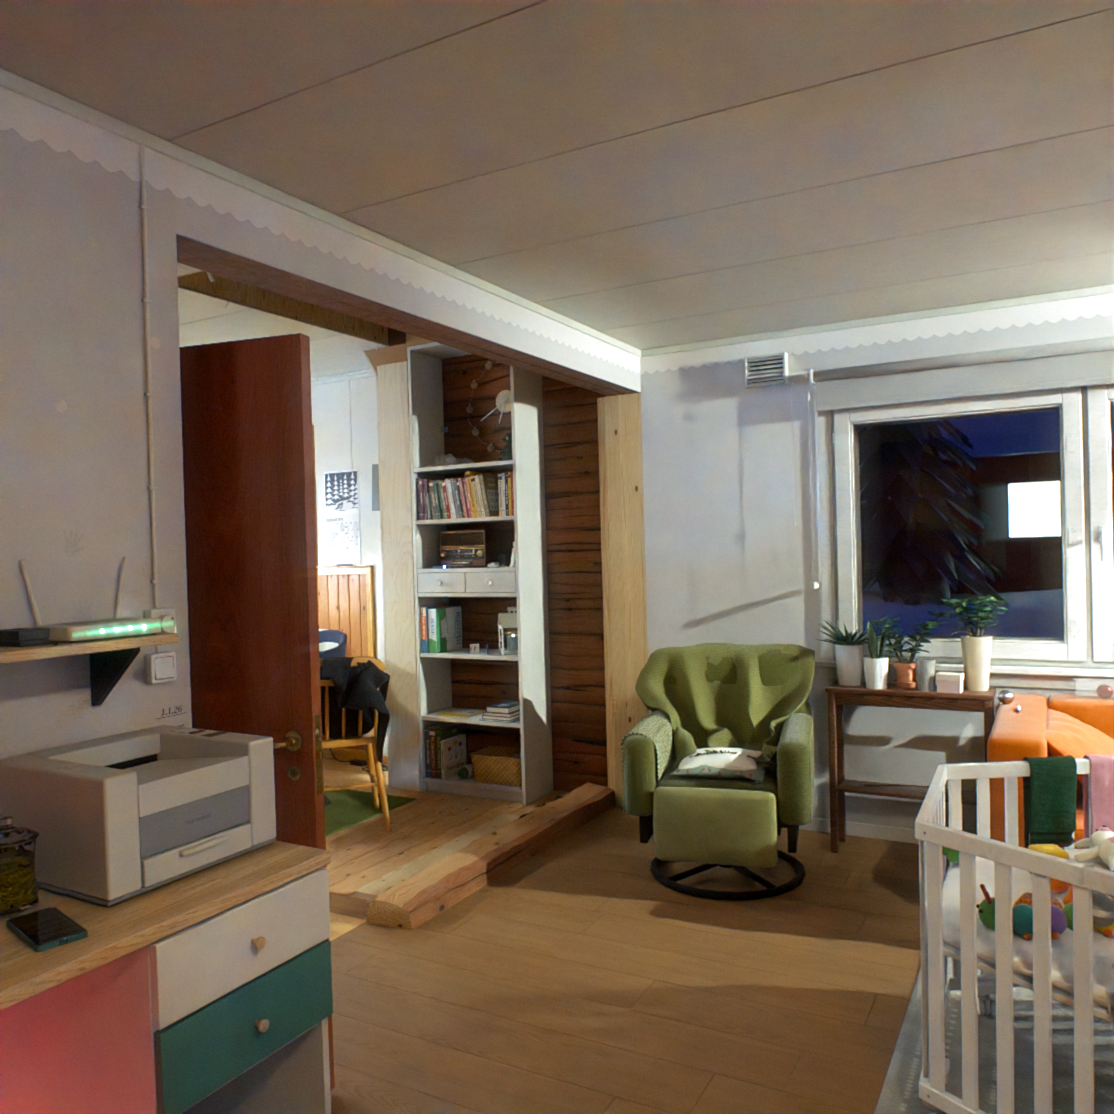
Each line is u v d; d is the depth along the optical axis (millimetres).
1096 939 1856
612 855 3842
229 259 2296
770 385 4109
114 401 1950
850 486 3956
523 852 3798
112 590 1938
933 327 3794
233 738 1781
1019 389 3585
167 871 1568
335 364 5419
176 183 2096
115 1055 1460
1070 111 2042
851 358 3962
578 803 4350
